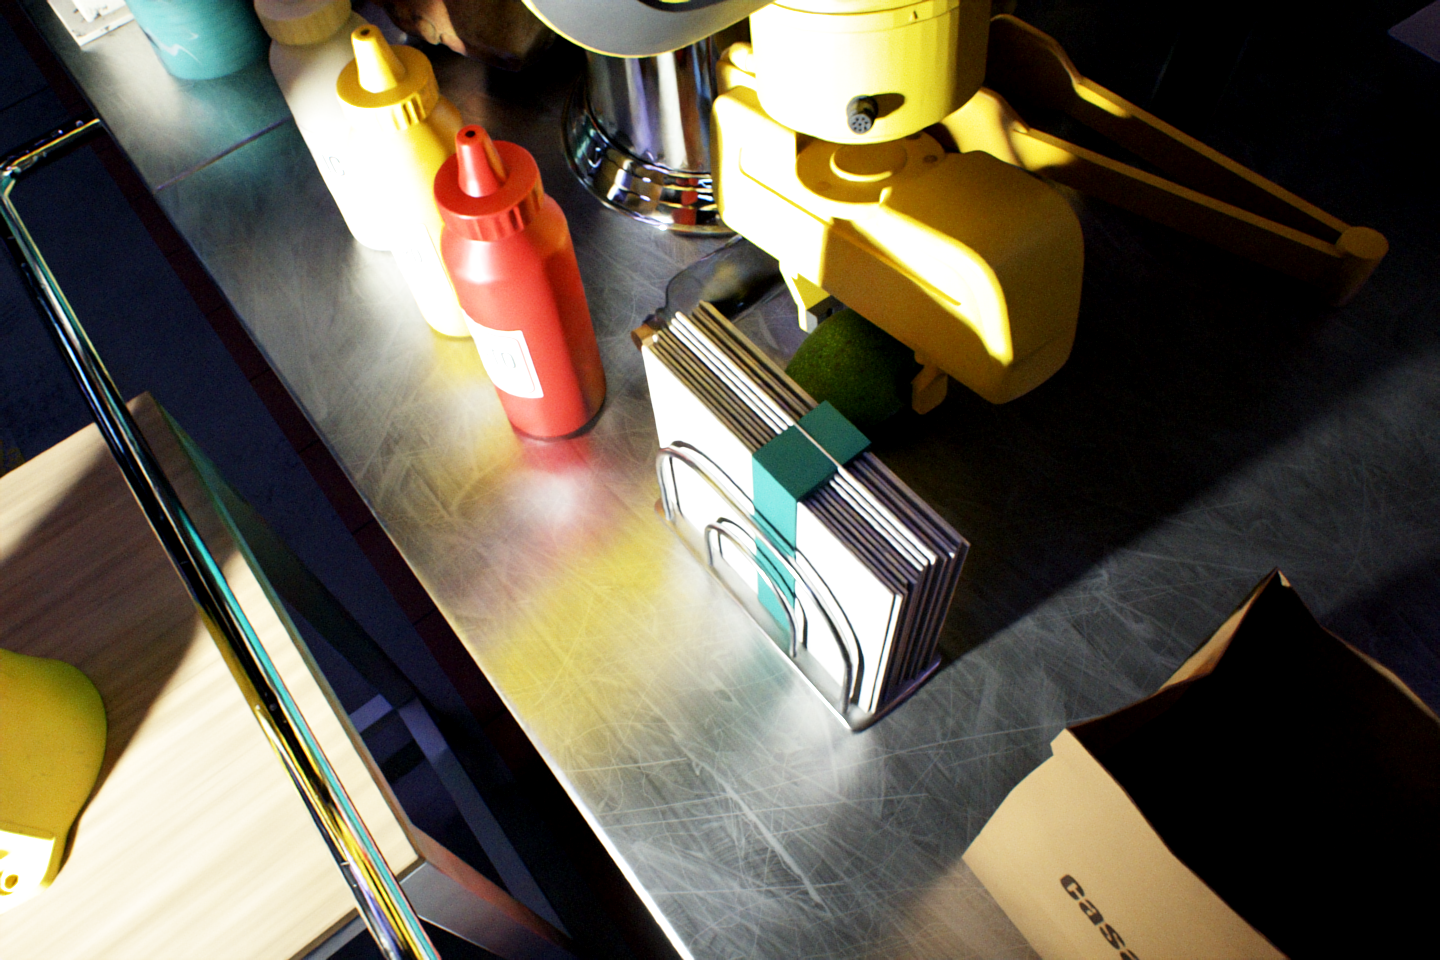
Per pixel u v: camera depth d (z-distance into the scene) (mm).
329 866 586
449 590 494
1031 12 671
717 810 428
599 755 445
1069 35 655
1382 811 301
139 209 2047
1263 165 582
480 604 489
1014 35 602
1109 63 638
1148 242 561
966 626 459
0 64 2356
